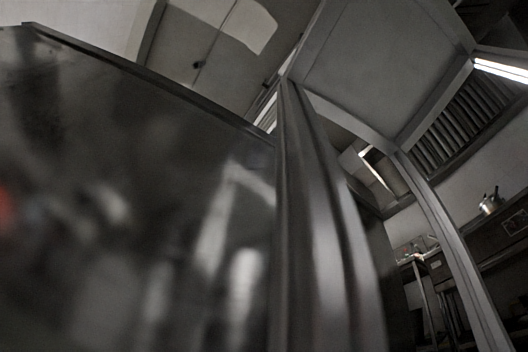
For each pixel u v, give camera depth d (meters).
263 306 0.197
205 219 0.233
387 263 0.457
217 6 1.790
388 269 0.439
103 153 0.193
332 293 0.058
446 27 0.177
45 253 0.094
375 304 0.060
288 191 0.127
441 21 0.173
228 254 0.220
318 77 0.342
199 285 0.176
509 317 0.430
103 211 0.158
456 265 0.179
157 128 0.278
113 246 0.146
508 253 0.413
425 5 0.168
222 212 0.256
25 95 0.133
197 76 2.562
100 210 0.156
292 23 1.928
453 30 0.169
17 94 0.123
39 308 0.066
